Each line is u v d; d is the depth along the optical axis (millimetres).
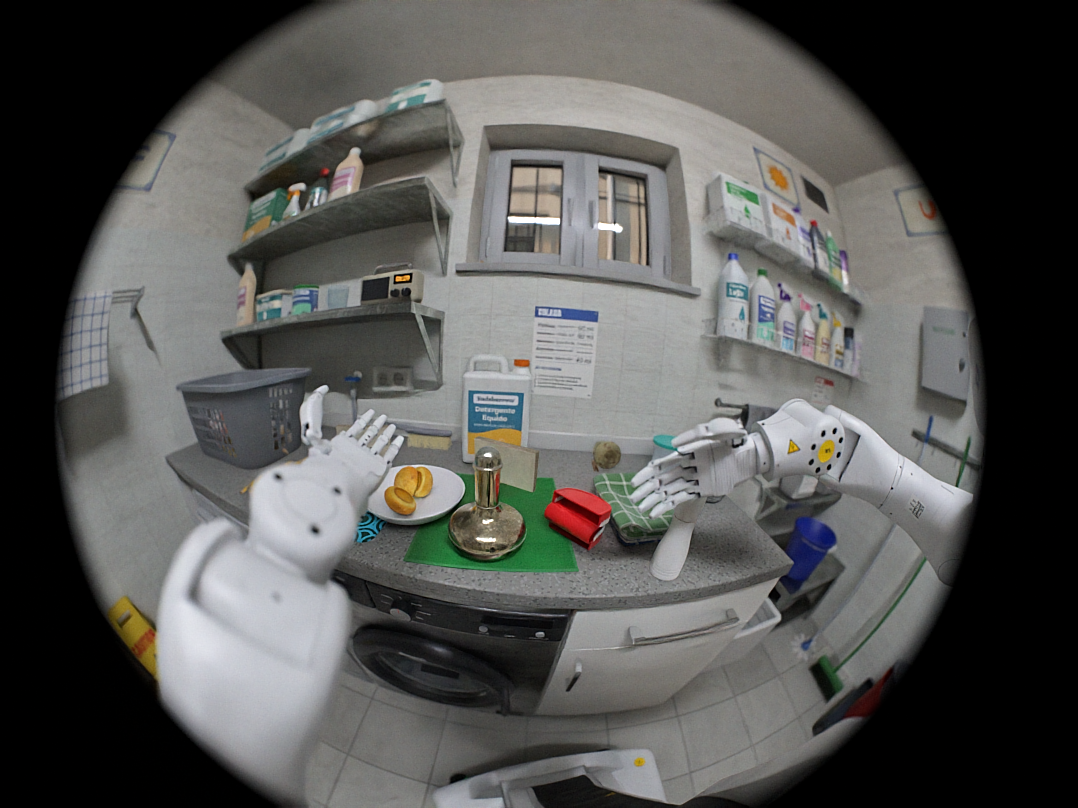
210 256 518
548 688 477
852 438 170
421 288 728
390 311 637
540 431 952
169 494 432
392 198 596
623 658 420
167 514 400
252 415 527
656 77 441
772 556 363
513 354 902
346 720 416
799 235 563
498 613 387
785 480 872
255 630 56
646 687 476
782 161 530
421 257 836
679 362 863
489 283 848
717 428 242
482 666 421
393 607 384
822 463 188
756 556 377
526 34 312
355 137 525
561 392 918
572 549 456
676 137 621
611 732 493
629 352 871
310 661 66
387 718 491
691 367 863
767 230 549
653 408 911
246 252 651
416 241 821
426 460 796
